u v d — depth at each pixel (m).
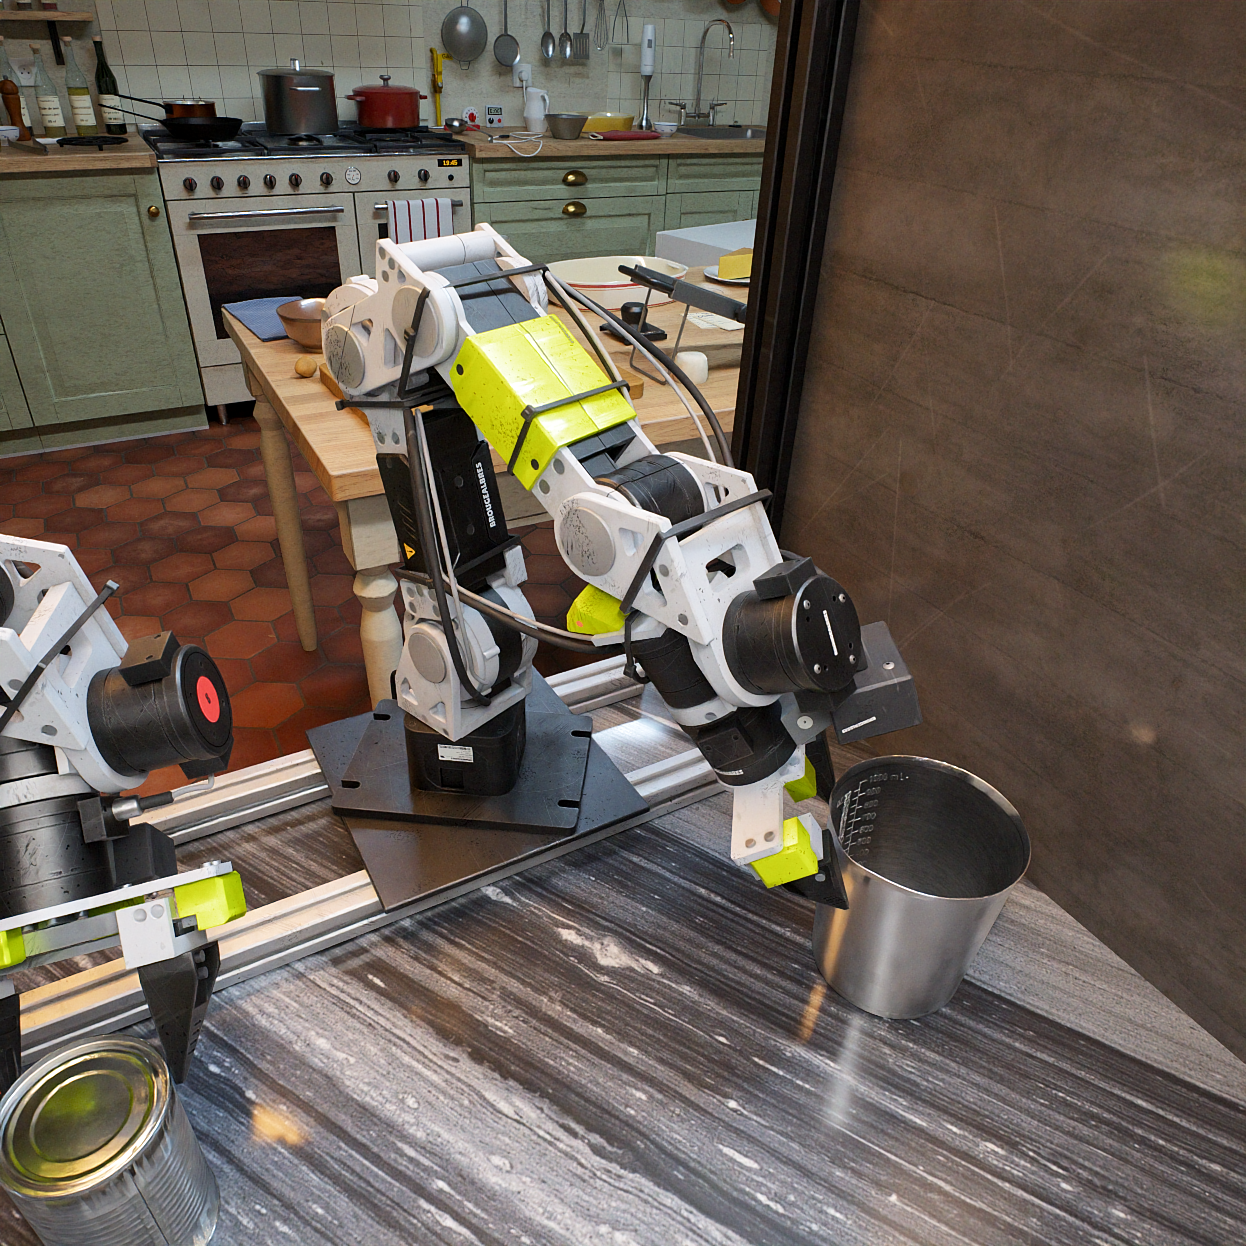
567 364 0.496
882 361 0.690
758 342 0.757
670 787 0.718
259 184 2.900
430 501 0.564
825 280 0.719
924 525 0.694
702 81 4.001
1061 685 0.622
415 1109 0.527
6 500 2.732
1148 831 0.591
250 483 2.893
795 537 0.833
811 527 0.810
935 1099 0.545
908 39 0.597
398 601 2.352
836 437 0.754
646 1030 0.575
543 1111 0.529
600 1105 0.534
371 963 0.607
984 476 0.635
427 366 0.492
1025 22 0.526
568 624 0.513
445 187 3.179
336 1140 0.510
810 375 0.762
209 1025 0.564
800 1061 0.562
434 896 0.642
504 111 3.675
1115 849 0.617
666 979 0.607
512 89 3.646
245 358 1.597
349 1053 0.554
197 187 2.822
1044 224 0.549
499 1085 0.541
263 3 3.108
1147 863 0.597
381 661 1.348
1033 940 0.645
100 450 3.060
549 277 0.515
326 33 3.242
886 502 0.723
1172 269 0.491
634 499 0.455
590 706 0.835
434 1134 0.515
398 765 0.702
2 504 2.709
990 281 0.591
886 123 0.630
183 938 0.429
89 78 2.989
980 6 0.547
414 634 0.610
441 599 0.534
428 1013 0.579
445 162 3.136
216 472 2.950
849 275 0.696
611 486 0.461
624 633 0.484
